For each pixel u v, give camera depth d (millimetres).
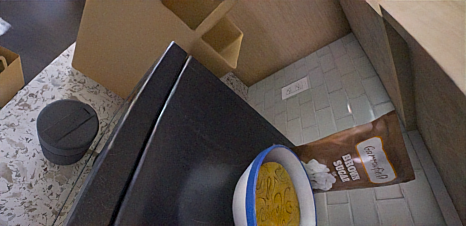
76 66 375
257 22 656
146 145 171
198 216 183
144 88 188
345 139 251
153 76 201
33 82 318
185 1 365
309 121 561
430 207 267
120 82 403
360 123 438
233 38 426
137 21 273
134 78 386
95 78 402
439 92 173
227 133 259
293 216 228
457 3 118
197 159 207
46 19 1074
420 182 294
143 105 182
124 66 359
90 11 263
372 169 260
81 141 231
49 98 332
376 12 205
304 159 301
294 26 644
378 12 201
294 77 720
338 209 376
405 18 147
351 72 535
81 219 115
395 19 155
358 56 542
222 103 273
